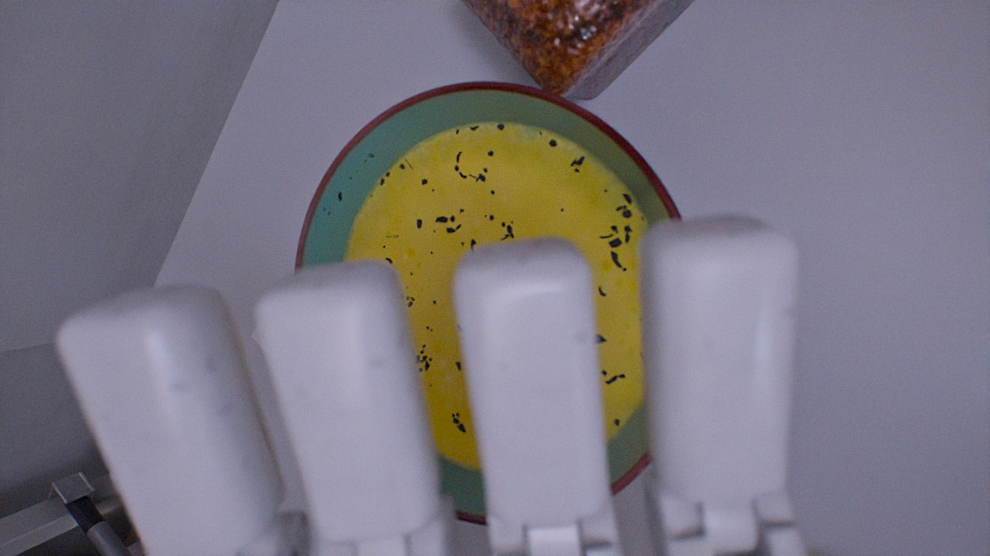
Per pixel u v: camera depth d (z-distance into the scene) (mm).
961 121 174
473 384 51
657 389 53
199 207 325
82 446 617
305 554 65
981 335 176
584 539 56
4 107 298
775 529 54
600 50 172
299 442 51
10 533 489
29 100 306
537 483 52
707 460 52
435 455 61
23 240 349
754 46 197
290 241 296
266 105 297
